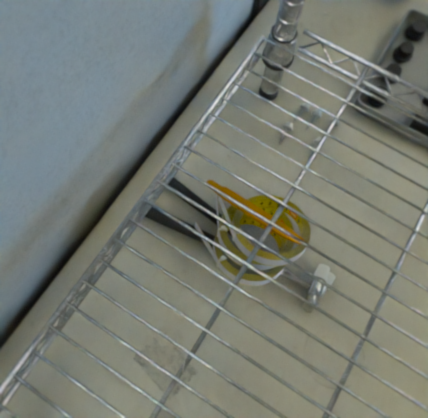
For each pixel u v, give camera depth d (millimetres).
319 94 616
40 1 285
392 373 489
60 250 516
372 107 608
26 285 486
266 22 657
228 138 586
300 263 530
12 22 274
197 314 505
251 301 512
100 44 368
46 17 297
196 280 518
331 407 372
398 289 523
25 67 305
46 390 471
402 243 543
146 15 408
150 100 516
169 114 594
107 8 351
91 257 524
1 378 474
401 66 634
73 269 518
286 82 621
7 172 349
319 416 472
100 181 513
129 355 487
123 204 548
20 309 505
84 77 373
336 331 503
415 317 512
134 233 536
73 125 398
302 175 447
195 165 571
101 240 531
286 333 501
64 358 483
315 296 487
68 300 392
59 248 511
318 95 615
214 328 500
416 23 638
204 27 542
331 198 561
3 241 397
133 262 523
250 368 486
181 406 470
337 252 536
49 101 348
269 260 461
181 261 526
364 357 494
